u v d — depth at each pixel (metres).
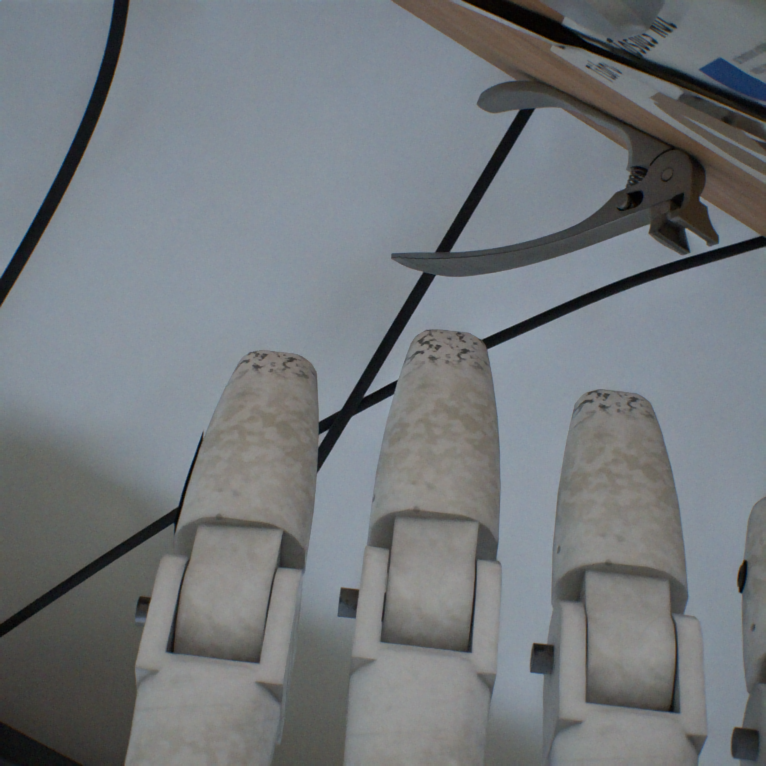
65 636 0.696
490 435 0.170
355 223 0.666
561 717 0.143
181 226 0.663
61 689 0.700
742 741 0.147
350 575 0.696
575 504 0.163
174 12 0.646
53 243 0.662
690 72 0.300
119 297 0.668
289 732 0.709
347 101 0.656
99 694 0.701
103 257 0.664
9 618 0.635
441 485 0.161
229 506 0.157
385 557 0.154
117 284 0.667
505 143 0.604
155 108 0.653
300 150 0.659
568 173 0.667
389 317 0.675
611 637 0.149
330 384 0.679
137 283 0.667
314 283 0.670
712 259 0.619
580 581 0.158
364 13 0.650
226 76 0.652
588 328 0.680
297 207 0.664
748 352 0.685
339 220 0.666
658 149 0.467
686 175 0.454
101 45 0.647
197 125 0.655
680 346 0.683
